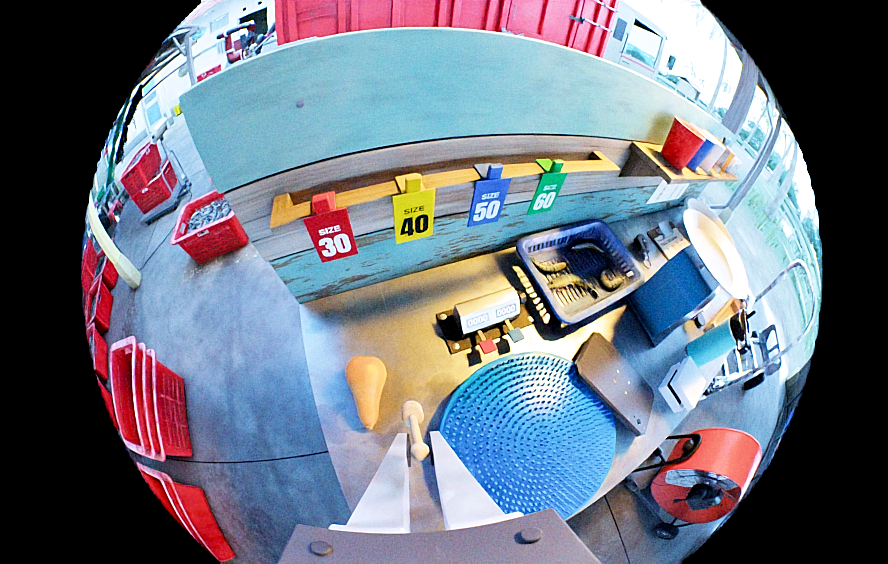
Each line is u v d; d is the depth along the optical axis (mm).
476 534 50
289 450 926
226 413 940
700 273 397
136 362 552
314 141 259
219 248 1402
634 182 587
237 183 248
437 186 316
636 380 443
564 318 482
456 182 323
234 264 1435
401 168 344
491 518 70
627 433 401
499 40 227
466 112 304
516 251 625
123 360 576
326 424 380
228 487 707
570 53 256
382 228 425
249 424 946
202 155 193
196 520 357
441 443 152
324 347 456
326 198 260
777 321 1640
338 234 308
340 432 377
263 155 240
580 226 629
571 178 490
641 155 437
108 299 908
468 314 471
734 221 2685
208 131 178
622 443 390
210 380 1010
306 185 302
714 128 482
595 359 444
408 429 396
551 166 353
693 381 398
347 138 276
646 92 336
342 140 275
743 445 410
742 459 360
